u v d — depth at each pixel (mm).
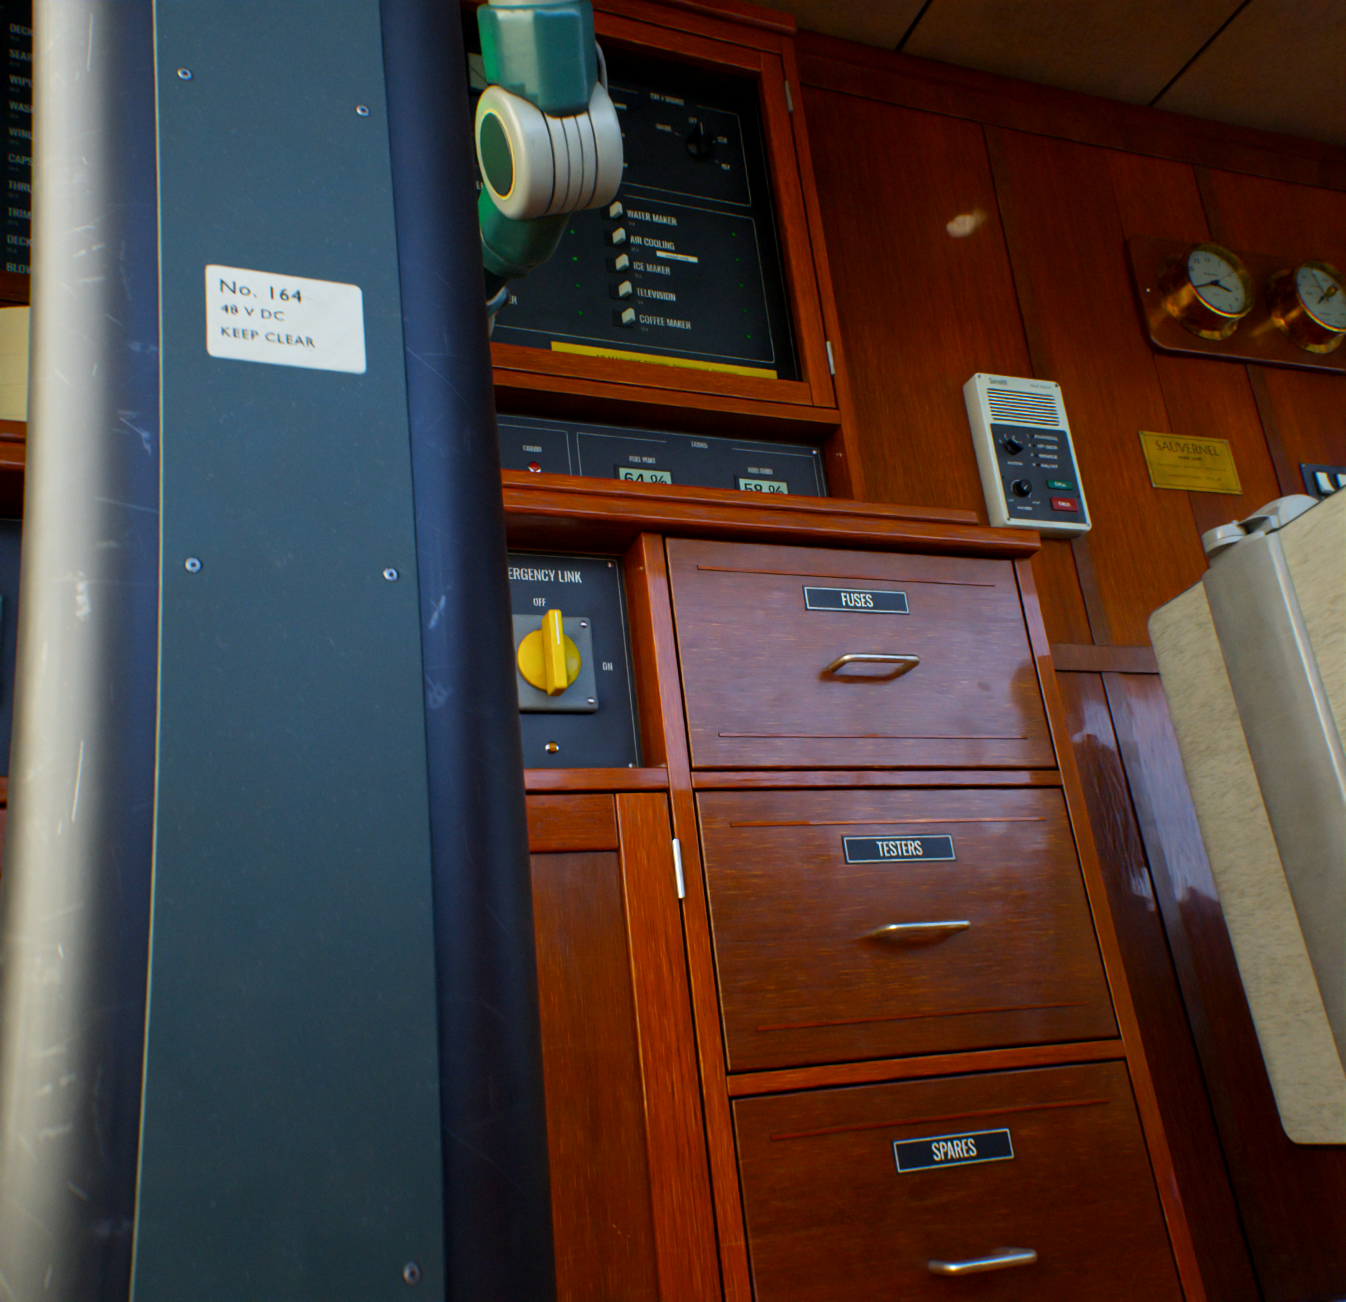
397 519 400
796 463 1750
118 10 431
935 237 2177
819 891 1164
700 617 1216
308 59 447
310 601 382
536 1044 377
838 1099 1103
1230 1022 1848
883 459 1971
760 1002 1106
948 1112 1138
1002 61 2341
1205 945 1879
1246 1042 1846
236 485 386
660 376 1654
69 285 399
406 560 397
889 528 1314
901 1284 1071
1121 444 2175
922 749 1260
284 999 342
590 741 1184
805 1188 1067
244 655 369
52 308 399
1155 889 1876
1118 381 2224
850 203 2129
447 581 402
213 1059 332
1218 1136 1772
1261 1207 1762
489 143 1034
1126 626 2038
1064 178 2349
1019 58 2340
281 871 353
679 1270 1008
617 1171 1021
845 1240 1065
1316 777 1259
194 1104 328
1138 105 2488
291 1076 337
